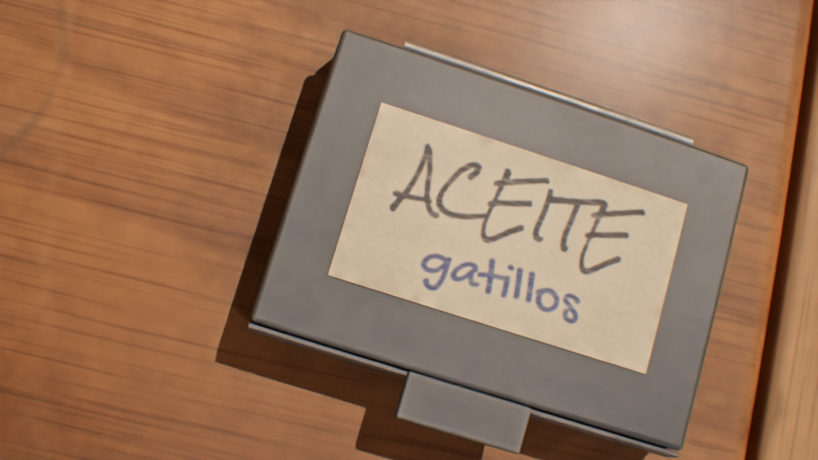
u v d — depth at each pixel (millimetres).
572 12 252
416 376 219
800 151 260
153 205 231
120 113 233
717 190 234
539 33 250
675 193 232
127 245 229
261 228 234
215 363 228
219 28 239
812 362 248
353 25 244
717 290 231
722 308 246
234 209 234
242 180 235
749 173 252
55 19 234
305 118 239
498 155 228
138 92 234
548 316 224
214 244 232
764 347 254
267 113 238
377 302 220
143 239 230
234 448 226
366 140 225
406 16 246
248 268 232
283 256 219
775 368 248
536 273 225
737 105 254
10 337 223
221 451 226
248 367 229
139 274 229
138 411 225
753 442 248
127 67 235
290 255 219
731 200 234
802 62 260
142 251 230
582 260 227
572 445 236
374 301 220
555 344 223
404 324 220
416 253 222
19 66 232
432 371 219
